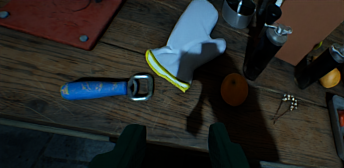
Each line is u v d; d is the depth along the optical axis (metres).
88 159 0.858
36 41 0.289
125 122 0.285
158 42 0.381
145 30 0.382
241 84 0.333
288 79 0.489
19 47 0.275
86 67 0.301
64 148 0.842
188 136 0.313
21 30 0.279
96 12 0.343
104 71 0.309
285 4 0.366
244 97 0.341
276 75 0.477
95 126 0.266
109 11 0.355
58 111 0.257
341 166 0.417
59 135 0.857
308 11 0.369
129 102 0.301
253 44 0.486
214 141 0.094
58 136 0.853
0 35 0.272
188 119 0.328
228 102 0.341
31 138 0.811
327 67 0.392
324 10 0.360
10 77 0.253
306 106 0.466
